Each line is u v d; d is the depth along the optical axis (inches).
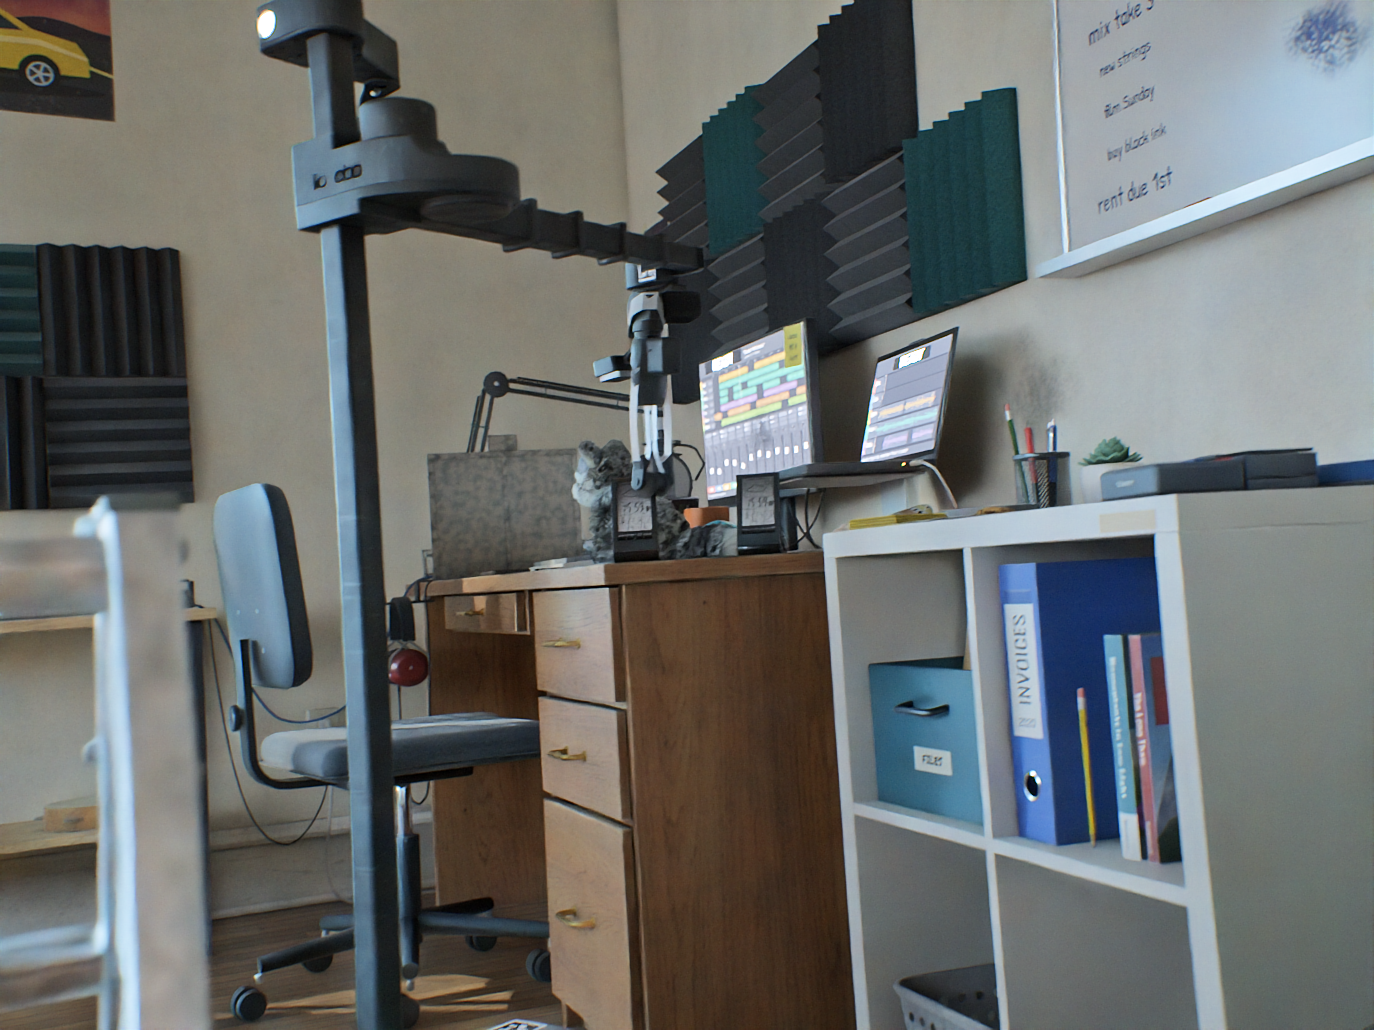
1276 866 59.23
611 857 87.73
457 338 156.89
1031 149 94.93
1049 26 92.93
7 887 139.37
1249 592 59.65
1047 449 90.05
